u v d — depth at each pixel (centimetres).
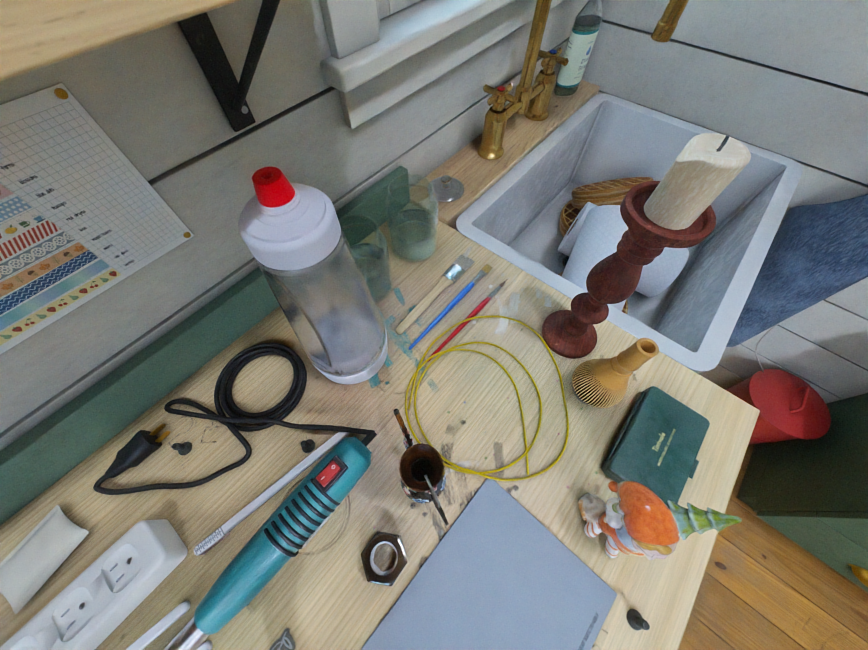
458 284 51.9
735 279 52.2
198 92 29.3
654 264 69.0
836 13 60.5
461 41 49.0
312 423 41.2
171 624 30.6
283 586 33.3
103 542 35.1
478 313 49.2
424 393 43.1
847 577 97.1
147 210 31.3
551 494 37.3
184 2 10.2
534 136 69.8
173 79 27.6
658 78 82.2
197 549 33.4
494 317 48.8
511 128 71.3
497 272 53.0
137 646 29.5
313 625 31.8
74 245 28.6
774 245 84.3
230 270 42.2
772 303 85.8
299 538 31.0
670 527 25.9
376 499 37.1
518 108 63.7
